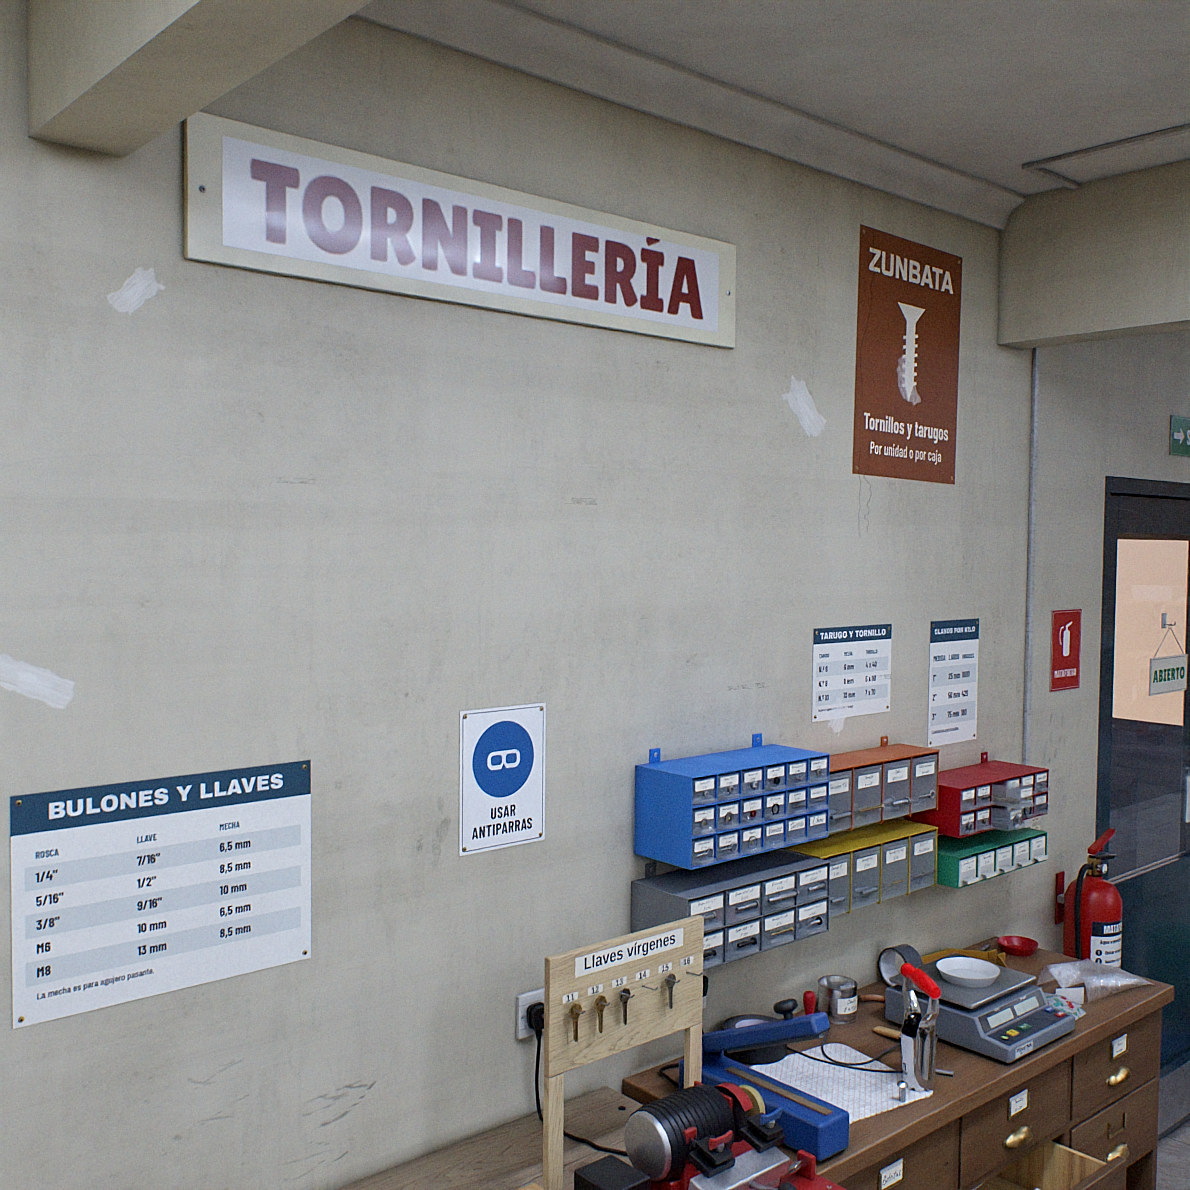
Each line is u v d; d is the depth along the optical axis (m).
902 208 2.763
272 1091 1.815
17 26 1.527
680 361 2.317
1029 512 3.175
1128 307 2.794
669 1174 1.792
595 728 2.211
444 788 1.998
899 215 2.757
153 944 1.686
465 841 2.028
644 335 2.253
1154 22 1.989
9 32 1.521
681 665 2.351
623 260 2.195
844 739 2.699
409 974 1.967
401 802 1.944
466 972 2.042
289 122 1.772
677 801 2.197
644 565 2.276
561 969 1.837
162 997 1.699
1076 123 2.468
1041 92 2.301
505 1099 2.108
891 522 2.782
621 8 1.958
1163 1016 3.932
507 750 2.079
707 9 1.958
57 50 1.448
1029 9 1.946
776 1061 2.362
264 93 1.745
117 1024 1.659
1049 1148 2.542
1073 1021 2.515
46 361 1.565
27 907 1.574
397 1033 1.957
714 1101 1.873
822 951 2.677
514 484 2.068
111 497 1.626
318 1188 1.873
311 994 1.852
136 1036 1.677
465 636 2.014
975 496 3.008
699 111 2.292
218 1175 1.764
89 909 1.626
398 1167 1.957
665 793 2.220
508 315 2.046
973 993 2.477
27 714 1.566
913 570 2.847
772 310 2.485
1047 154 2.665
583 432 2.165
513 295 2.036
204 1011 1.740
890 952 2.798
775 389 2.500
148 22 1.238
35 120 1.516
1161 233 2.734
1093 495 3.403
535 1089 2.130
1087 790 3.448
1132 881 3.722
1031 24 2.002
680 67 2.190
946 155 2.679
